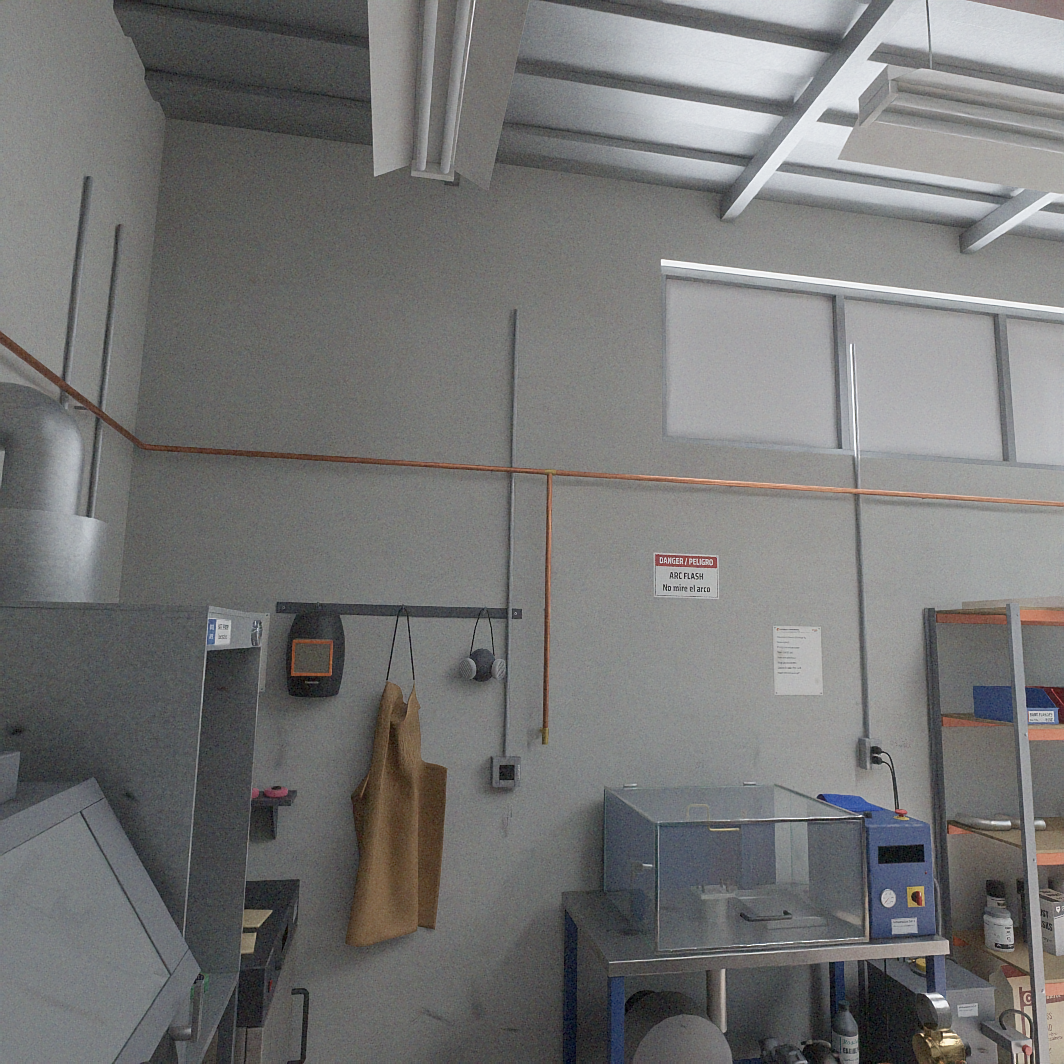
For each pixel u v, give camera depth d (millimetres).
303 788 2603
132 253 2551
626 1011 2577
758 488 3084
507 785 2690
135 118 2518
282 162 2888
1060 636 3264
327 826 2601
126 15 2308
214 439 2703
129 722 1300
